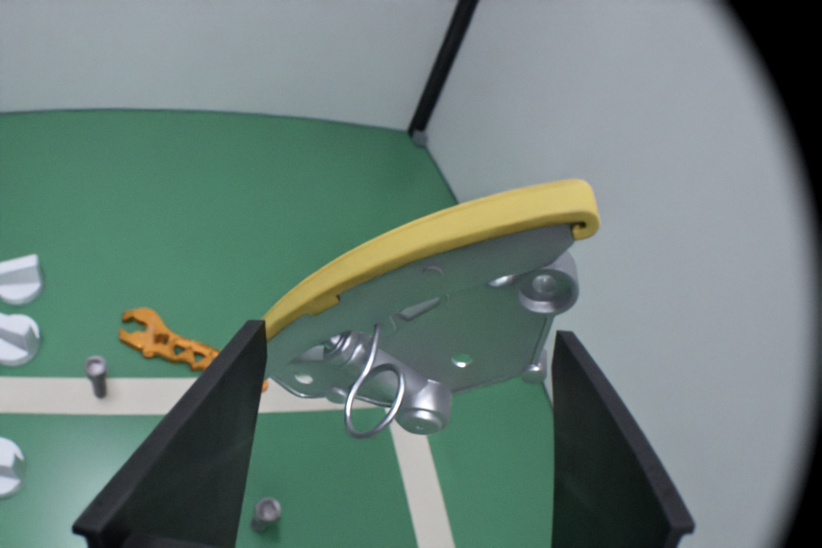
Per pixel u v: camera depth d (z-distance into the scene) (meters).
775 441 0.214
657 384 0.348
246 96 0.693
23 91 0.625
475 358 0.122
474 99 0.608
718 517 0.259
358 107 0.726
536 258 0.086
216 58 0.636
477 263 0.093
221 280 0.521
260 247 0.557
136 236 0.539
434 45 0.637
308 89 0.693
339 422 0.448
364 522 0.396
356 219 0.611
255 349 0.123
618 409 0.073
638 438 0.064
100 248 0.522
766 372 0.230
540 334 0.106
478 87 0.595
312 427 0.441
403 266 0.100
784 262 0.210
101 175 0.590
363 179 0.664
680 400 0.320
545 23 0.442
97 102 0.665
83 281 0.493
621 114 0.366
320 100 0.711
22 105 0.643
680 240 0.318
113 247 0.525
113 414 0.419
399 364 0.133
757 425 0.234
